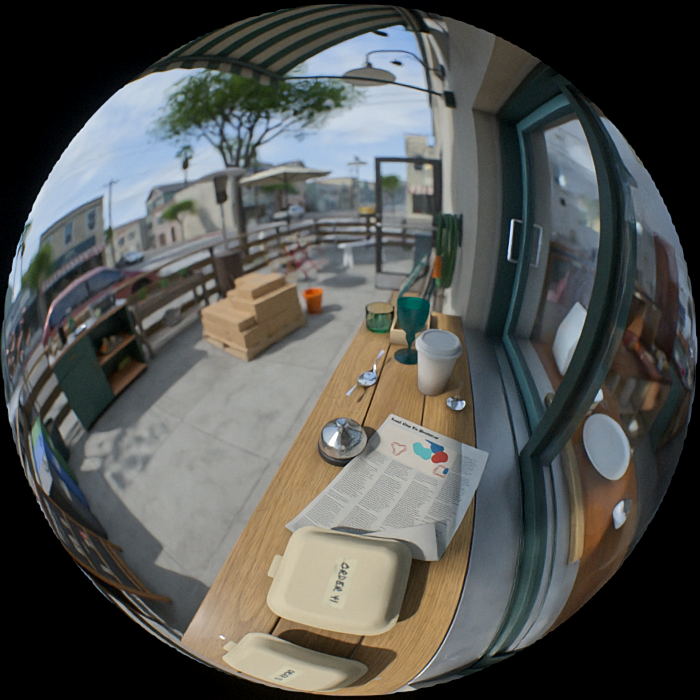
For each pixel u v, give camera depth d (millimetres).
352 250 6741
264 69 469
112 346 1759
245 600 176
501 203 537
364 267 5081
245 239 5877
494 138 424
